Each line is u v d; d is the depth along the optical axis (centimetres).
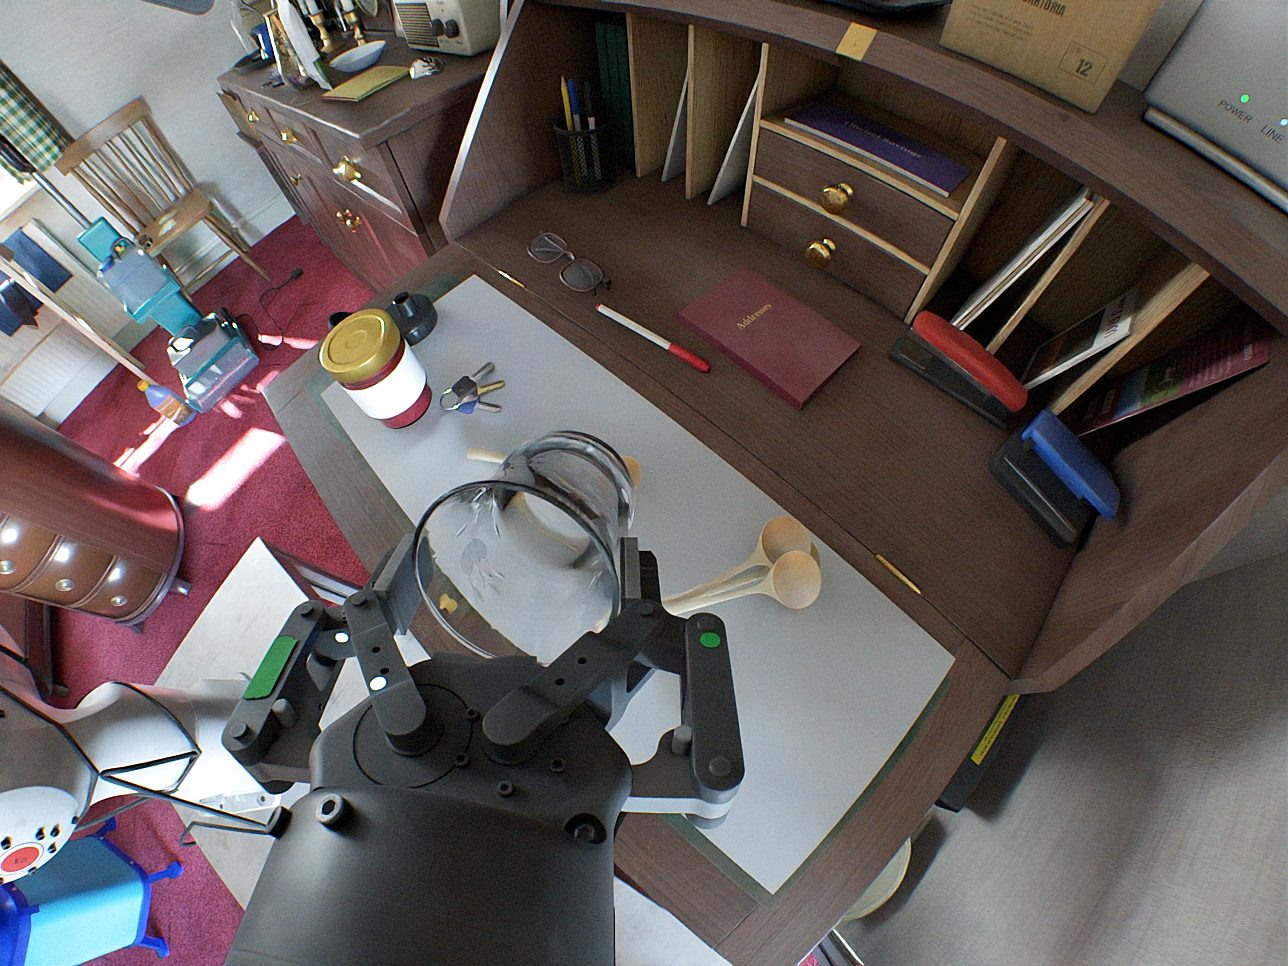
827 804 30.6
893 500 39.8
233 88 87.1
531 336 48.8
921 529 38.6
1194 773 33.4
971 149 39.6
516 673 12.5
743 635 36.0
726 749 10.6
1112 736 49.2
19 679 21.3
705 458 42.1
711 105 47.1
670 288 50.8
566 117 50.2
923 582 36.8
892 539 38.4
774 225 51.5
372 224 92.5
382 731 10.5
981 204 35.6
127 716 28.7
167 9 96.2
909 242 40.3
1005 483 38.9
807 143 40.0
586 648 12.7
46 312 122.9
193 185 148.9
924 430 42.4
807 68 39.7
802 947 26.5
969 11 20.3
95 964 70.4
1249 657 34.8
